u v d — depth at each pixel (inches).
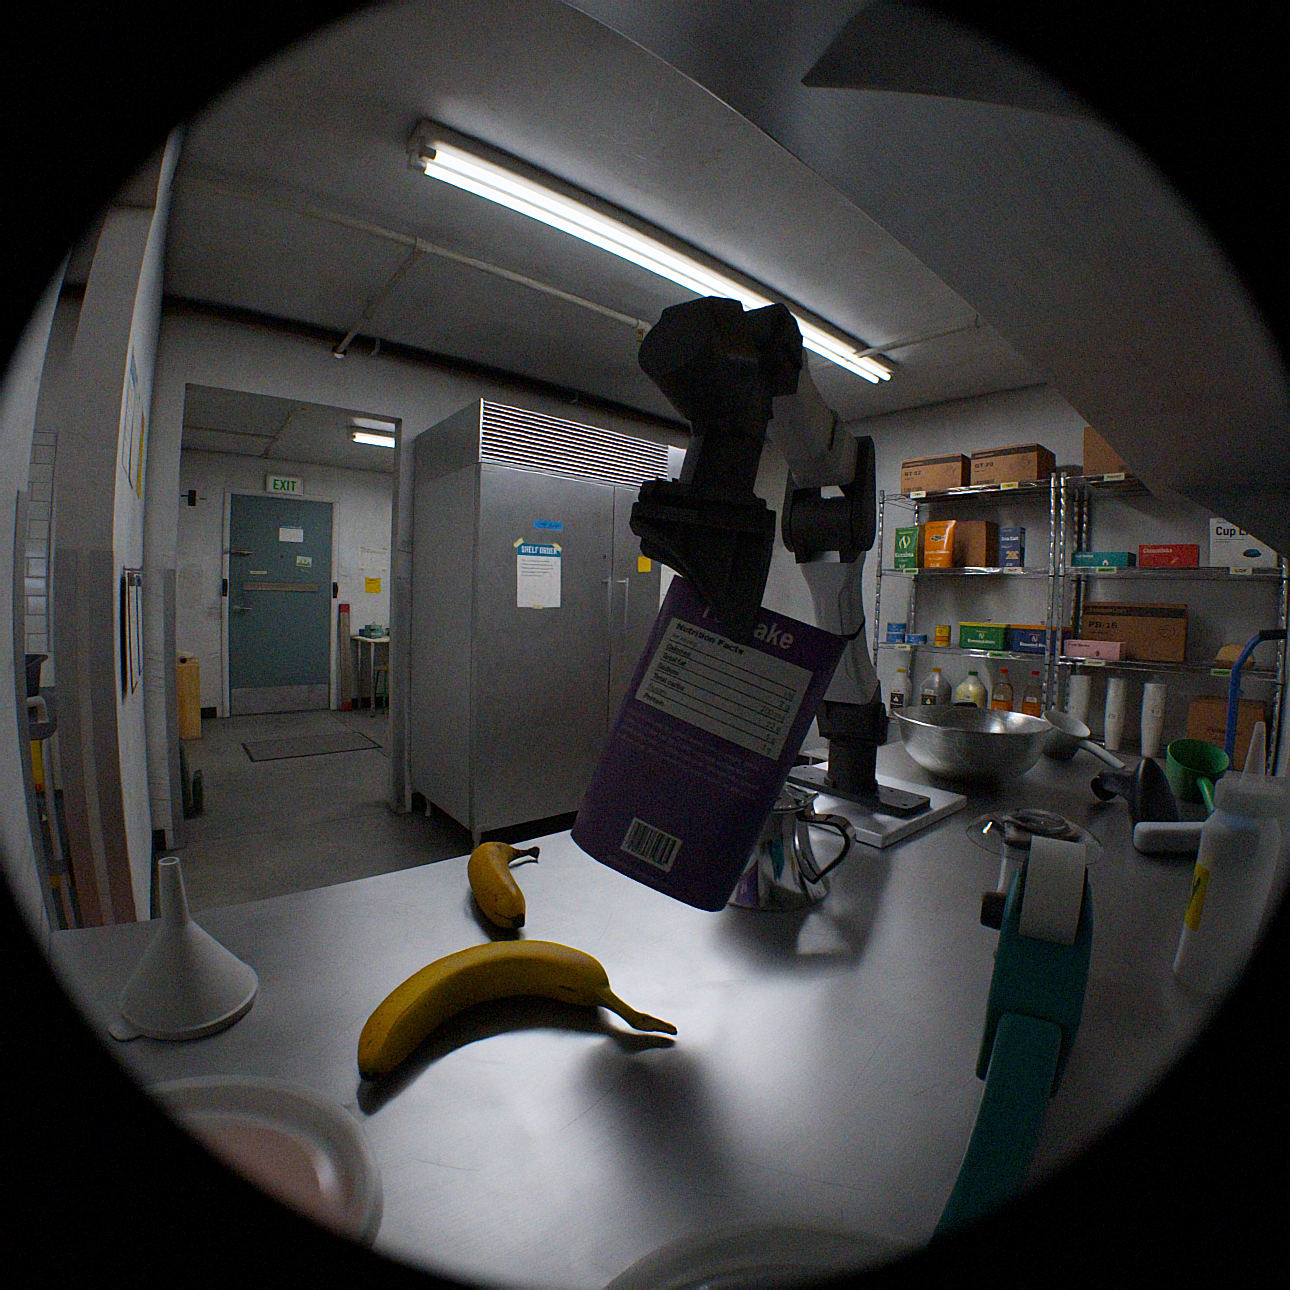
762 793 14.98
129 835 52.78
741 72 7.65
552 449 104.61
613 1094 11.81
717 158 60.41
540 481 102.63
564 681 107.91
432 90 50.09
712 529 16.33
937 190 9.94
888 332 101.06
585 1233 8.43
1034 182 9.27
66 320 78.96
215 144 53.03
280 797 125.88
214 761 148.44
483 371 123.28
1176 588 100.61
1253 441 21.31
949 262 12.29
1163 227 9.59
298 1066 11.71
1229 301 11.52
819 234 73.70
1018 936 10.58
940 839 26.52
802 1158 10.12
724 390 16.04
